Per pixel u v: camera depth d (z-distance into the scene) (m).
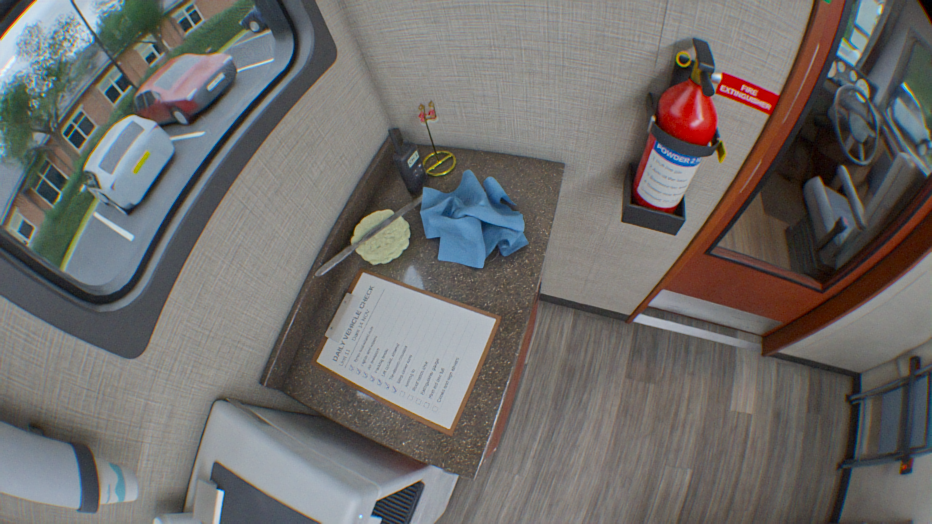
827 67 0.232
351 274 0.701
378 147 0.786
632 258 0.960
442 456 0.507
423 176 0.756
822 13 0.134
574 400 1.297
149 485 0.316
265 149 0.477
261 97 0.458
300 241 0.620
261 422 0.469
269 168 0.498
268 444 0.409
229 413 0.442
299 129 0.534
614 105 0.536
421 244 0.699
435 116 0.666
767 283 0.855
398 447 0.526
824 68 0.240
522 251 0.647
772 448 0.923
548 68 0.523
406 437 0.532
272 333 0.593
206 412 0.450
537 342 1.443
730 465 0.972
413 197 0.762
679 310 1.295
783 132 0.426
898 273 0.309
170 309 0.371
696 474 1.010
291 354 0.629
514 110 0.647
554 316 1.479
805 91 0.314
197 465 0.404
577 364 1.362
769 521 0.748
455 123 0.740
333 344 0.630
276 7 0.405
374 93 0.703
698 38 0.334
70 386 0.208
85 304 0.240
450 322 0.606
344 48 0.560
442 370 0.569
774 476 0.853
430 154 0.806
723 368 1.179
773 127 0.369
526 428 1.288
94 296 0.264
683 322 1.325
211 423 0.436
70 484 0.132
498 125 0.702
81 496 0.140
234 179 0.429
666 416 1.167
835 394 0.870
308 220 0.627
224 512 0.359
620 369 1.309
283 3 0.407
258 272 0.532
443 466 0.499
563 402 1.304
